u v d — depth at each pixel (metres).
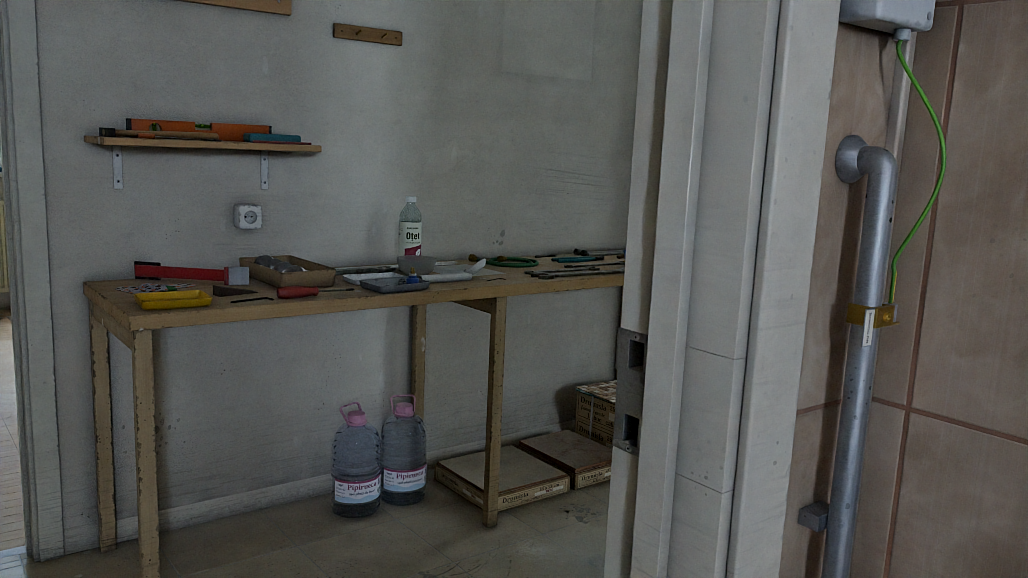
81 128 2.211
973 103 0.649
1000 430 0.651
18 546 2.398
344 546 2.487
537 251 3.242
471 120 2.956
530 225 3.199
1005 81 0.630
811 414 0.696
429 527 2.634
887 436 0.724
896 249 0.706
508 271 2.793
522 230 3.179
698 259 0.638
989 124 0.641
